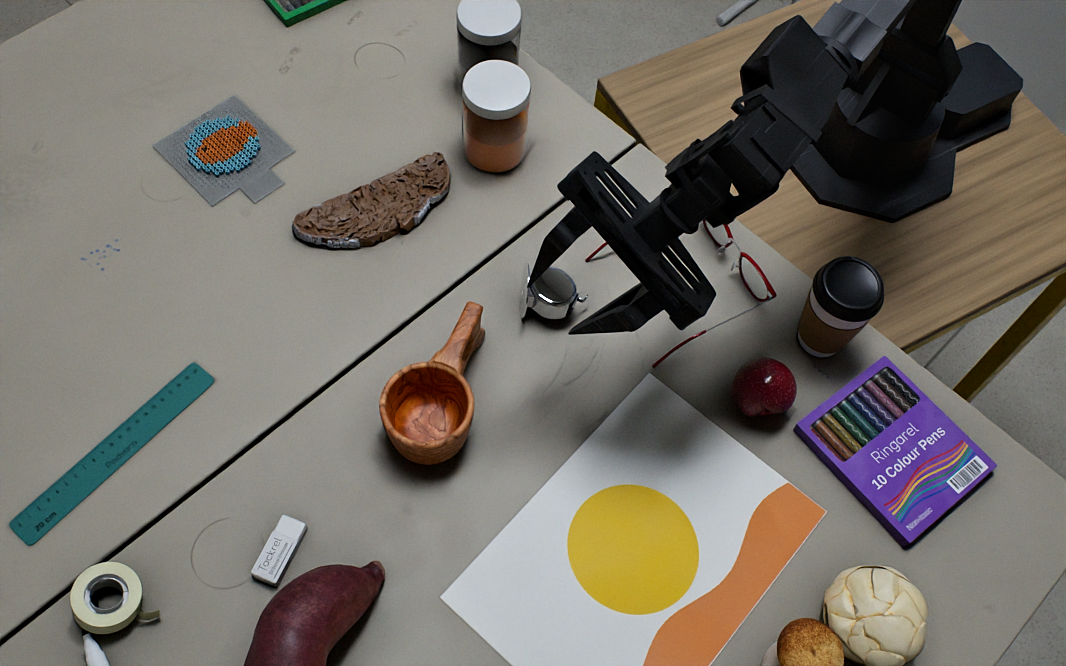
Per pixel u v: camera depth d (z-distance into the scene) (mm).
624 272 1060
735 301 1049
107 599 868
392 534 908
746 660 869
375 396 975
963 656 880
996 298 1108
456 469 942
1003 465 972
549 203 1100
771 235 1134
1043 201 1178
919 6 999
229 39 1196
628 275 1058
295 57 1187
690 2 2321
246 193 1087
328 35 1207
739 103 734
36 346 984
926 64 1045
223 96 1152
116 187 1082
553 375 996
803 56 722
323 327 1010
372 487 929
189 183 1089
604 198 774
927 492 938
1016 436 1813
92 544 891
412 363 995
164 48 1184
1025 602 906
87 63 1167
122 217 1063
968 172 1194
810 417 971
